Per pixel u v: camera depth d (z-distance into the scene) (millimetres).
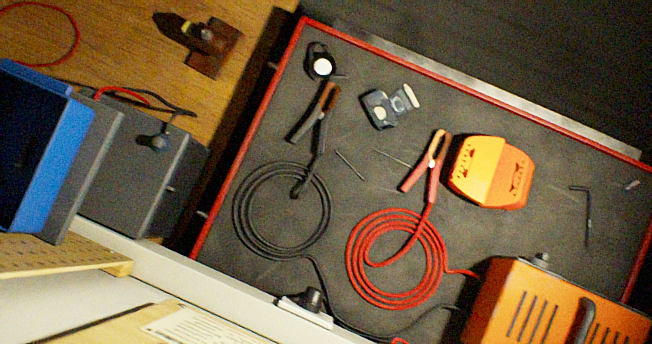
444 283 980
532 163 979
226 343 633
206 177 1060
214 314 849
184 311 693
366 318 974
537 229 989
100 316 600
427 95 1014
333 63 1002
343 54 1021
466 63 2003
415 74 1017
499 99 1045
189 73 1080
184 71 1080
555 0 2026
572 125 1040
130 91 968
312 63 1002
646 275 1928
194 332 620
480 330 866
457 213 992
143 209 876
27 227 665
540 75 1998
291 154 1003
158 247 916
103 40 1087
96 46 1086
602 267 982
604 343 838
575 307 843
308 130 1008
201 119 1071
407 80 1016
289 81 1017
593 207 993
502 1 2026
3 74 684
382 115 996
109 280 771
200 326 656
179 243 1049
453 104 1012
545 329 839
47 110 713
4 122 711
